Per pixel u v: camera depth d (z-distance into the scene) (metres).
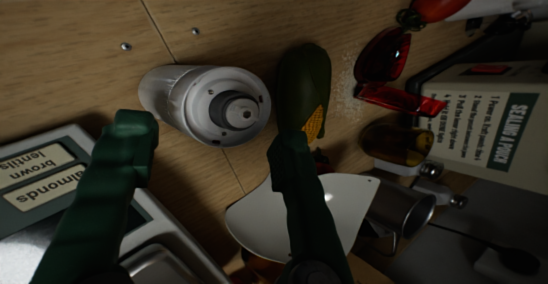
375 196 0.442
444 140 0.476
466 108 0.417
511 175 0.440
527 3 0.383
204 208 0.304
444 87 0.420
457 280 0.546
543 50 0.594
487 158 0.447
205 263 0.245
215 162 0.289
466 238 0.617
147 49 0.211
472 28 0.522
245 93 0.151
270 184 0.344
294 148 0.143
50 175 0.171
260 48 0.270
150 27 0.208
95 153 0.109
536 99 0.358
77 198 0.093
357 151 0.464
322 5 0.298
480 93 0.393
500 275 0.519
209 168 0.287
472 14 0.426
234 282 0.365
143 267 0.181
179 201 0.280
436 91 0.431
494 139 0.420
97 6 0.187
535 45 0.597
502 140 0.414
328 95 0.270
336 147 0.421
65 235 0.083
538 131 0.378
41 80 0.184
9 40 0.171
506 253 0.518
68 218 0.087
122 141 0.116
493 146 0.428
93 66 0.196
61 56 0.185
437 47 0.481
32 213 0.168
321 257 0.099
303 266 0.091
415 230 0.459
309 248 0.101
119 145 0.114
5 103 0.179
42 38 0.178
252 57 0.268
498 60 0.590
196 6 0.222
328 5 0.303
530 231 0.611
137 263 0.181
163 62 0.221
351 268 0.380
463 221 0.656
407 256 0.602
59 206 0.174
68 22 0.182
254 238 0.308
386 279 0.358
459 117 0.433
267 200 0.341
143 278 0.184
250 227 0.317
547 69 0.363
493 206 0.680
